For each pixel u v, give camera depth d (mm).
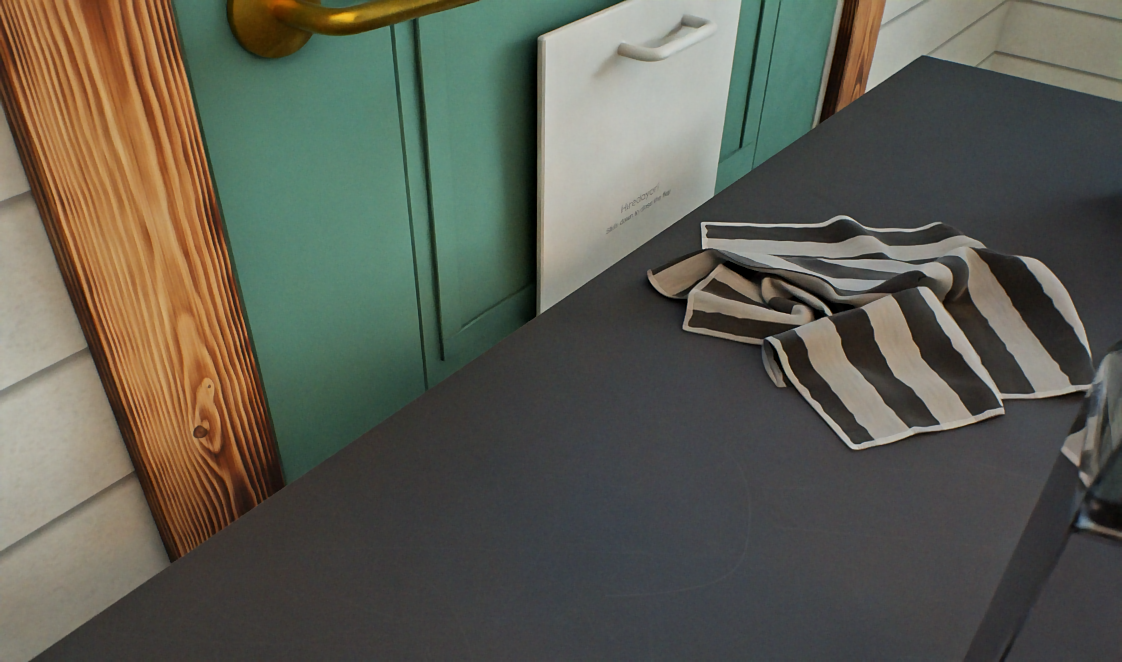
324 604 483
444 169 787
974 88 1017
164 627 470
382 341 824
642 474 558
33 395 584
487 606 483
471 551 511
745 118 1188
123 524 683
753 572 503
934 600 491
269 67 620
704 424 593
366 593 488
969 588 497
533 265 959
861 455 574
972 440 586
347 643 465
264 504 535
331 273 742
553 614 480
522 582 495
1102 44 1837
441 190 795
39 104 492
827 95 1350
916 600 491
